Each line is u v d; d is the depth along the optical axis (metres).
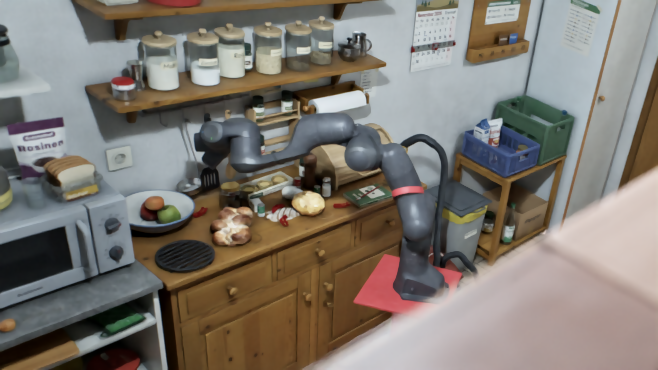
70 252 1.885
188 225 2.374
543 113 4.180
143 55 2.174
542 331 0.464
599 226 0.610
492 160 3.749
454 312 0.467
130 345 2.341
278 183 2.701
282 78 2.439
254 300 2.465
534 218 4.282
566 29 3.911
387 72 3.141
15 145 1.833
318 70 2.581
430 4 3.166
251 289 2.426
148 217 2.306
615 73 4.025
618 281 0.540
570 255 0.560
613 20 3.722
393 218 2.936
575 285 0.521
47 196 1.871
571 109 4.077
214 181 2.620
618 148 4.635
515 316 0.472
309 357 2.899
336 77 2.848
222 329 2.401
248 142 2.157
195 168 2.523
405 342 0.429
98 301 1.915
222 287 2.302
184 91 2.175
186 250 2.228
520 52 3.893
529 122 3.912
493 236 3.943
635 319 0.499
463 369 0.415
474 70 3.699
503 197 3.792
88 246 1.867
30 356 1.870
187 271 2.164
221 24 2.348
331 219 2.598
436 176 3.859
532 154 3.865
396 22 3.043
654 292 0.535
